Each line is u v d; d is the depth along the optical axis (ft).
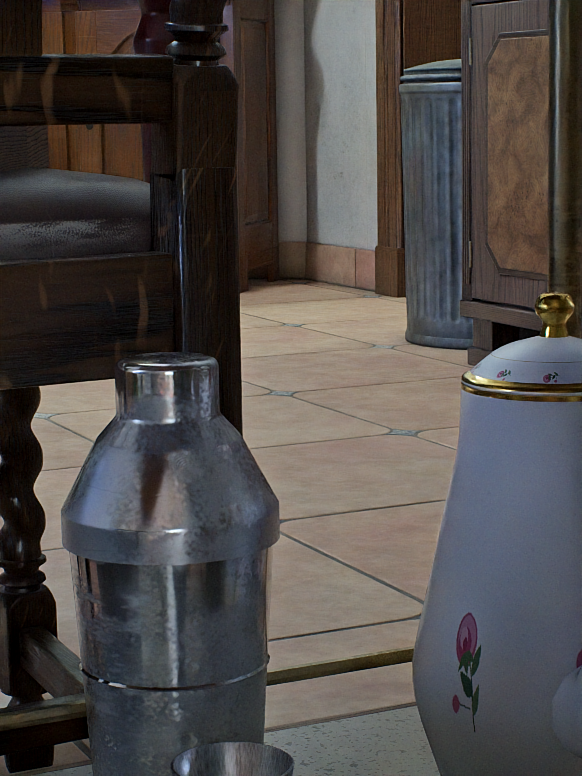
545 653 2.333
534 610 2.340
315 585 6.257
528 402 2.345
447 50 15.408
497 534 2.368
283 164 17.194
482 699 2.365
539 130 10.439
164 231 3.153
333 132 16.552
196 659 2.406
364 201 16.109
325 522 7.202
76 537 2.417
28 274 2.998
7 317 2.990
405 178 12.414
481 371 2.424
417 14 15.236
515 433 2.358
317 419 9.572
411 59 15.269
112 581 2.396
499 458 2.375
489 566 2.372
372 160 15.907
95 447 2.456
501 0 10.741
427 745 2.822
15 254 3.090
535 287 10.646
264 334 13.183
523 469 2.355
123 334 3.099
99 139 16.155
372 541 6.874
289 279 17.340
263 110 16.684
